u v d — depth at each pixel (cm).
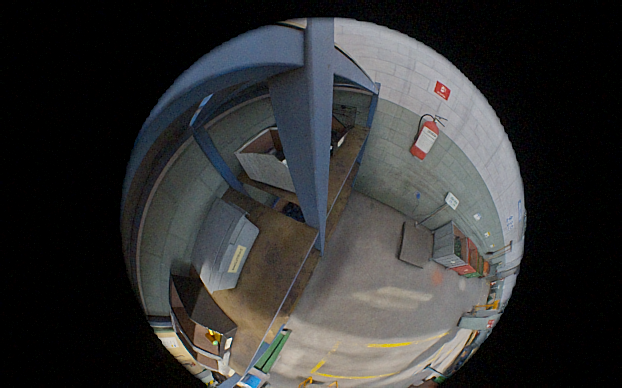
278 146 48.0
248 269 30.2
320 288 120.7
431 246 135.3
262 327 21.3
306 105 6.1
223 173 35.3
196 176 23.9
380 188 147.8
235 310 22.6
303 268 74.8
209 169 29.5
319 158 13.1
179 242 20.2
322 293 118.0
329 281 124.4
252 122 36.6
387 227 152.2
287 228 36.4
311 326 97.1
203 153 22.3
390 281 119.9
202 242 20.5
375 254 136.9
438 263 120.3
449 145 38.9
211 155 24.6
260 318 23.0
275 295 27.3
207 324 9.0
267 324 22.2
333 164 48.8
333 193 41.9
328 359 67.1
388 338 77.2
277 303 26.2
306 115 7.1
